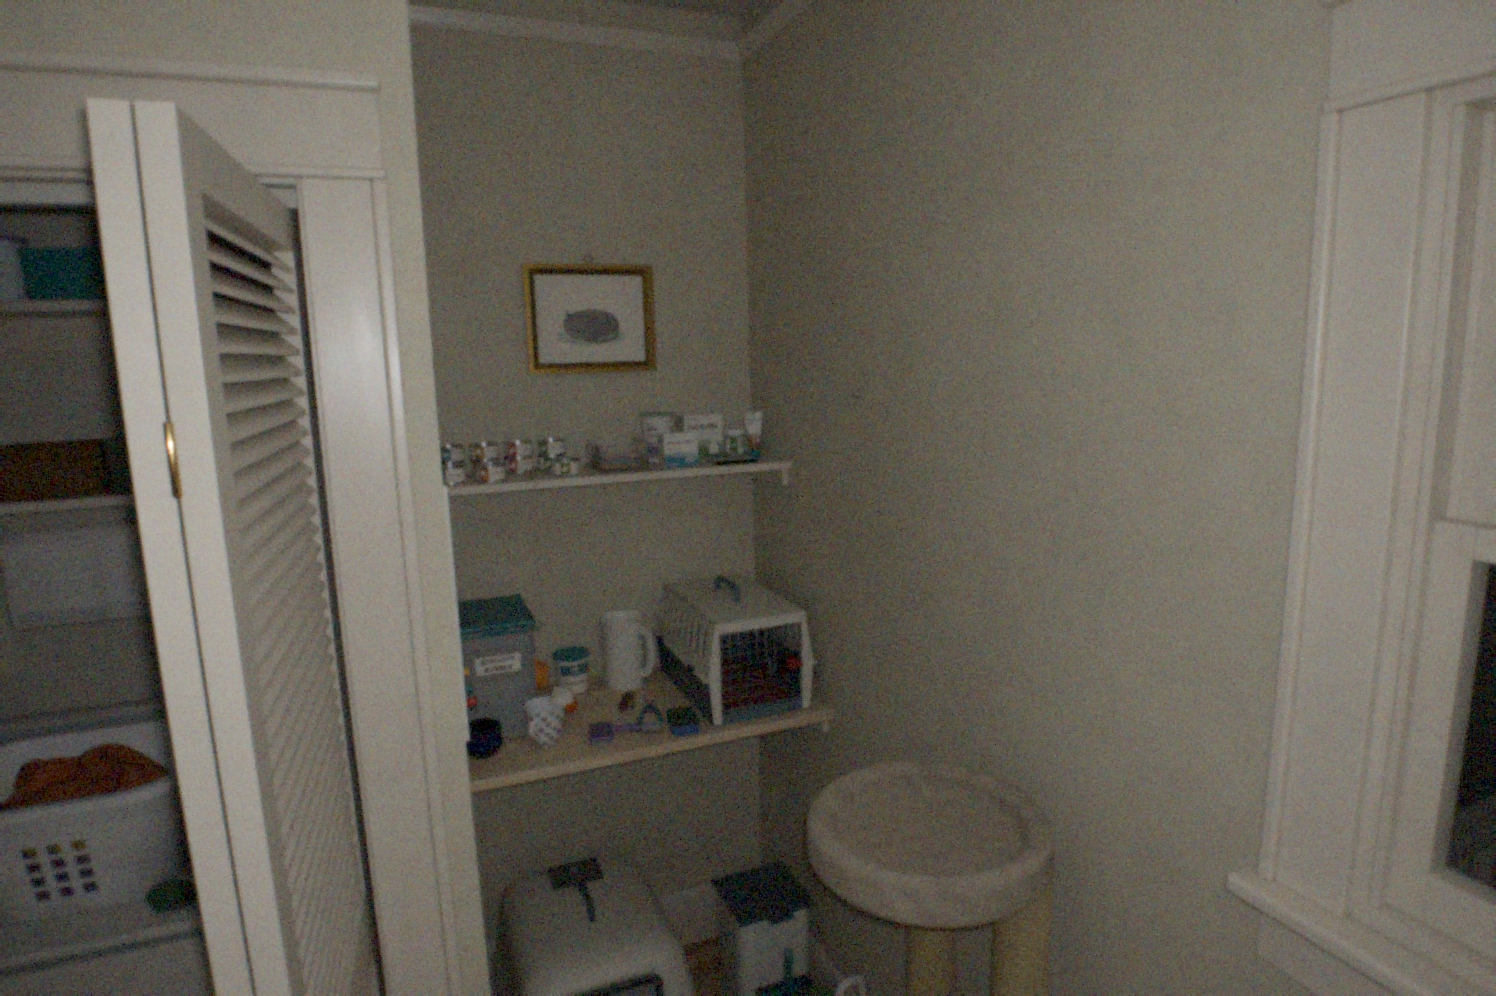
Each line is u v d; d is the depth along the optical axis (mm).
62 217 1775
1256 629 1047
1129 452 1210
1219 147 1033
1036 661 1431
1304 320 956
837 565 2060
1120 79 1161
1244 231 1014
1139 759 1239
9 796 1395
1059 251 1300
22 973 1269
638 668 2291
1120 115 1168
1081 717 1343
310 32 1056
